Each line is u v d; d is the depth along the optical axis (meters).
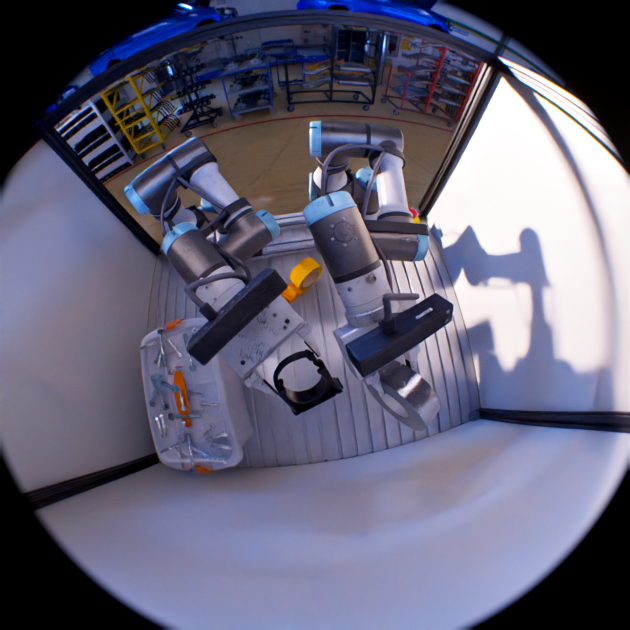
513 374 0.428
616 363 0.128
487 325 0.534
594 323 0.179
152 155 2.470
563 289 0.253
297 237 0.688
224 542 0.187
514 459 0.239
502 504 0.152
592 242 0.158
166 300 0.680
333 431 0.565
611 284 0.135
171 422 0.391
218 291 0.251
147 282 0.666
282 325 0.280
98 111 1.150
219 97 3.243
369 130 0.280
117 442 0.377
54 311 0.251
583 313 0.206
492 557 0.081
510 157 0.282
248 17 0.110
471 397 0.580
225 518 0.256
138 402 0.524
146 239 0.621
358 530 0.215
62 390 0.245
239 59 1.598
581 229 0.175
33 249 0.177
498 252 0.440
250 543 0.193
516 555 0.067
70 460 0.201
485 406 0.544
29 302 0.178
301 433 0.564
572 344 0.237
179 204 0.361
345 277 0.238
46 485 0.118
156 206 0.301
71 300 0.309
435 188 0.615
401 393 0.272
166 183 0.275
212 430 0.391
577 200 0.163
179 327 0.452
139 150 2.255
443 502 0.224
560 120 0.116
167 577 0.089
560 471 0.132
